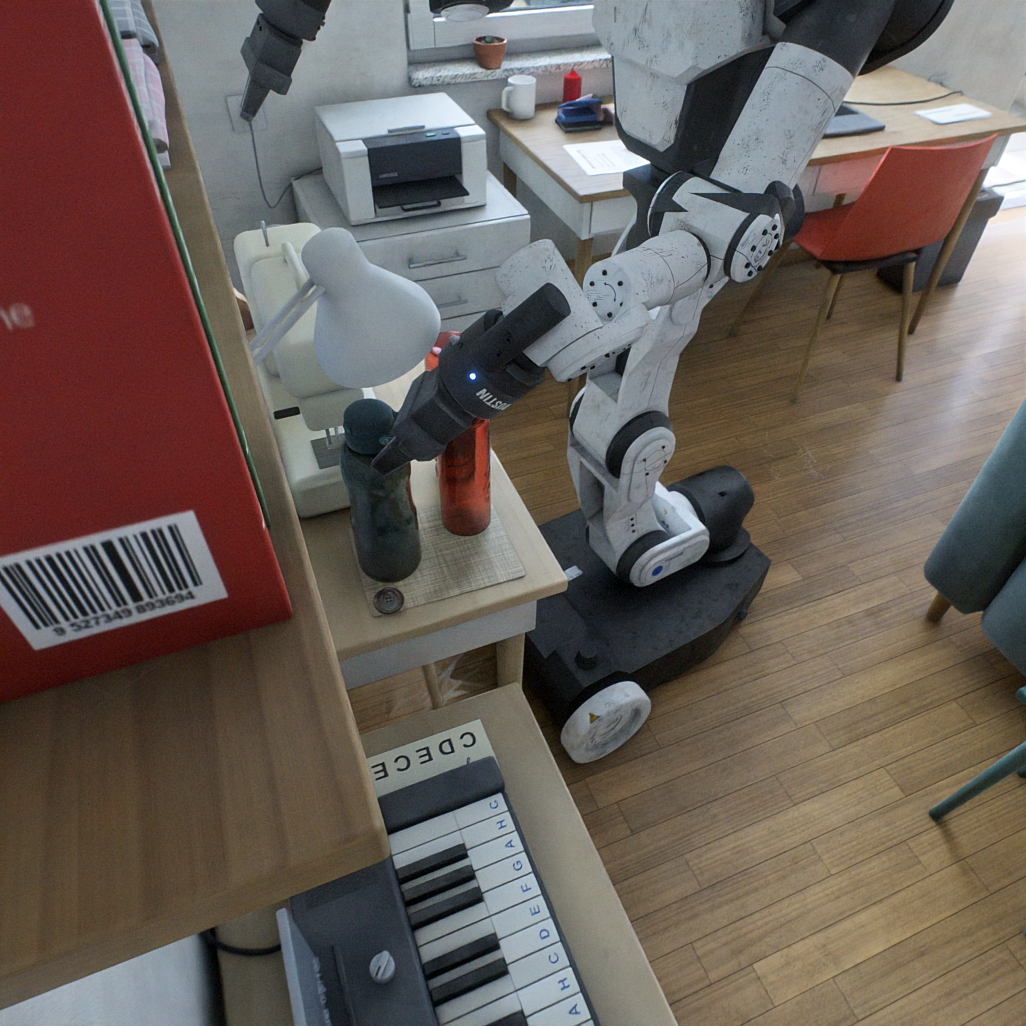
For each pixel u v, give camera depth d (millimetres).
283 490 299
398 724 932
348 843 204
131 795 212
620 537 1542
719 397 2511
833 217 2459
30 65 132
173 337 174
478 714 943
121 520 202
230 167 2129
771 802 1546
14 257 151
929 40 2712
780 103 781
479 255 2058
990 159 2328
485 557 1016
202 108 2009
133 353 173
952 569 1700
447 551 1023
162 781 214
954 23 2704
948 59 2797
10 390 168
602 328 698
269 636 250
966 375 2620
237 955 752
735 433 2380
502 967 693
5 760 218
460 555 1018
